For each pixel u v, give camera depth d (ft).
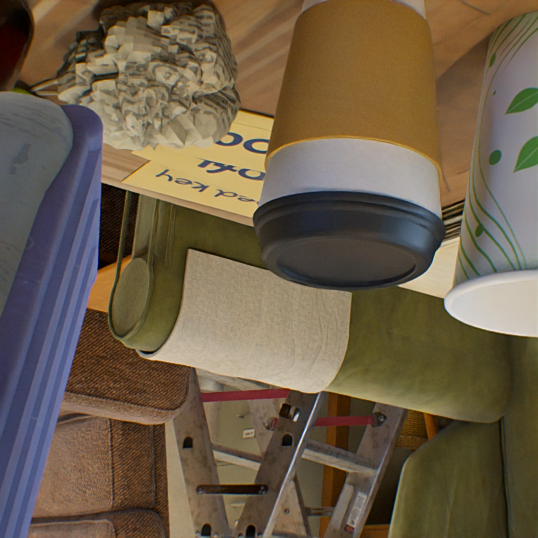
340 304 5.298
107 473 7.675
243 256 5.084
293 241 1.264
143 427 7.782
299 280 1.380
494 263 1.330
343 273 1.369
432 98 1.338
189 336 4.898
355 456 10.171
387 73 1.297
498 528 5.818
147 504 7.700
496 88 1.437
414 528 5.551
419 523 5.565
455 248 2.095
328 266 1.349
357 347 5.330
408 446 14.281
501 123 1.405
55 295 0.229
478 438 5.869
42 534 8.296
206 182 2.076
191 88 1.423
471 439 5.841
